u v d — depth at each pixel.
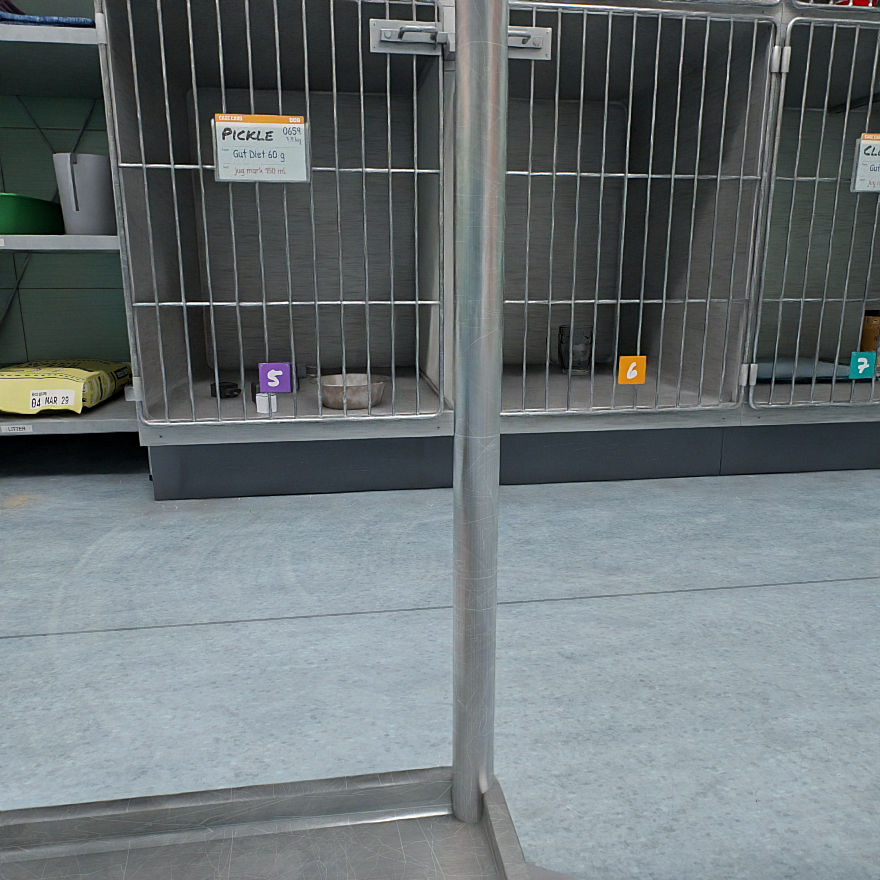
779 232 2.187
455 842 0.413
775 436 1.638
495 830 0.395
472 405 0.367
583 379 1.885
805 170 2.154
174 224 1.677
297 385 1.692
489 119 0.335
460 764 0.420
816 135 2.134
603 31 1.418
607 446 1.583
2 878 0.388
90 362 1.782
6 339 1.961
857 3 1.652
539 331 2.149
